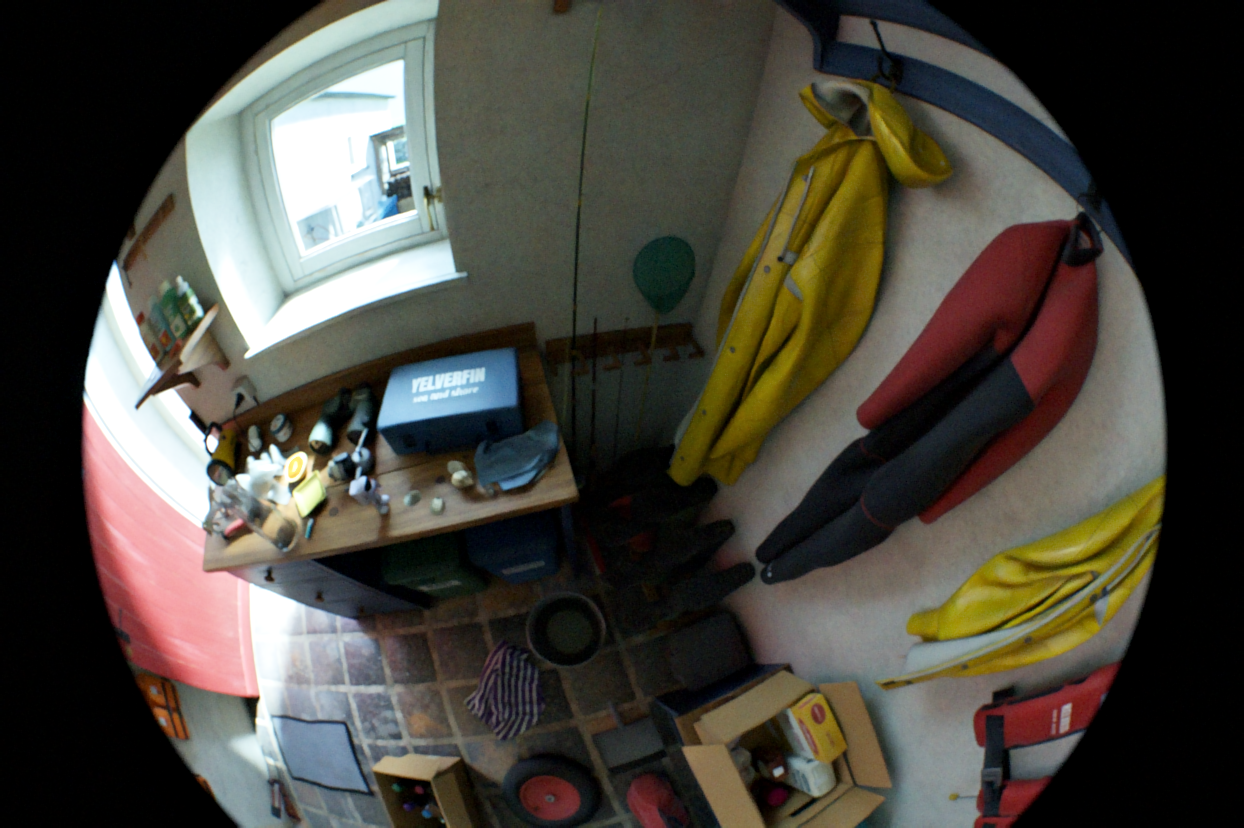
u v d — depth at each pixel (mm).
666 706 905
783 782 576
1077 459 124
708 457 909
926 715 329
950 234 240
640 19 231
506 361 660
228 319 348
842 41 150
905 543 445
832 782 431
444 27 150
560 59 292
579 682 1113
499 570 1042
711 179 592
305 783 428
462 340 739
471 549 932
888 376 354
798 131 384
